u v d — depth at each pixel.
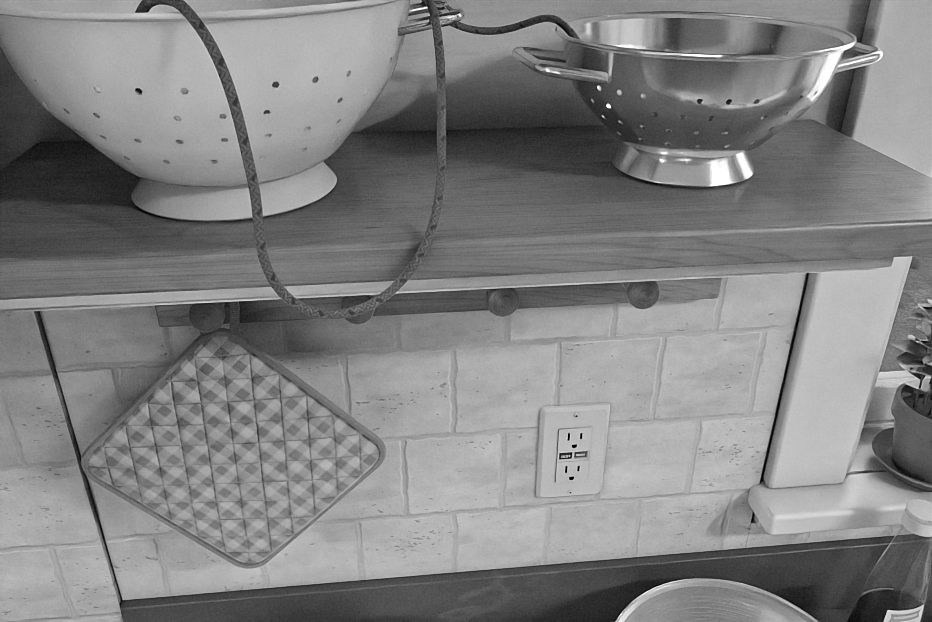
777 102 0.446
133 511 0.765
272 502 0.695
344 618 0.849
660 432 0.791
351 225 0.444
